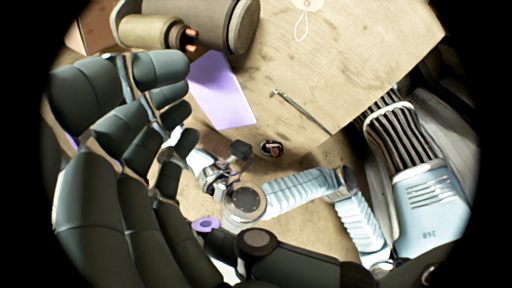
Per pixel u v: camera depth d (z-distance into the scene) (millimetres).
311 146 385
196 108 412
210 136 462
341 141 945
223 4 110
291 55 221
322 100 269
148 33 103
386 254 189
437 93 422
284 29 188
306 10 153
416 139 301
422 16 69
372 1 101
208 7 112
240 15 122
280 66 244
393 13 97
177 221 50
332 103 266
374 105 512
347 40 166
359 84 213
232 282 247
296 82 259
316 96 268
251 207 155
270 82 278
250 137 440
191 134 85
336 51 188
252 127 402
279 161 494
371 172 840
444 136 370
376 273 184
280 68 247
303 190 214
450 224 102
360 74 199
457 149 274
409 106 368
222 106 360
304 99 283
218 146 454
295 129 356
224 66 267
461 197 106
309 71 233
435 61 352
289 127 358
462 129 256
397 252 184
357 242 254
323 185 242
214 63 267
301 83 257
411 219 204
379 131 449
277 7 162
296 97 285
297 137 376
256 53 237
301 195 209
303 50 207
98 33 146
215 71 282
